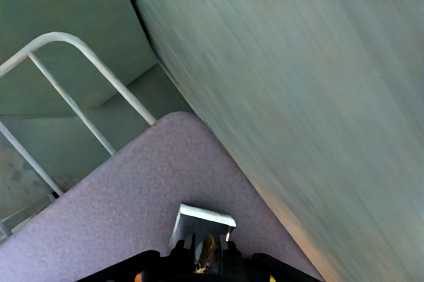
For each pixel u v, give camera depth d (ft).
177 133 0.731
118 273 0.410
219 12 0.577
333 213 0.844
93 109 3.445
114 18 1.632
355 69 0.316
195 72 1.460
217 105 1.555
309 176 0.810
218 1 0.542
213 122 2.551
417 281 0.587
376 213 0.542
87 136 3.476
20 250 0.721
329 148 0.538
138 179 0.734
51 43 1.412
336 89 0.379
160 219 0.754
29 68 1.486
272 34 0.437
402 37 0.235
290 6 0.346
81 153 3.493
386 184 0.430
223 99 1.249
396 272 0.675
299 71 0.440
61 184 3.512
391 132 0.334
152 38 2.375
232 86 0.923
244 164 2.587
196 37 0.911
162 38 1.747
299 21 0.351
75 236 0.733
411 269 0.573
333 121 0.450
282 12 0.371
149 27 1.997
